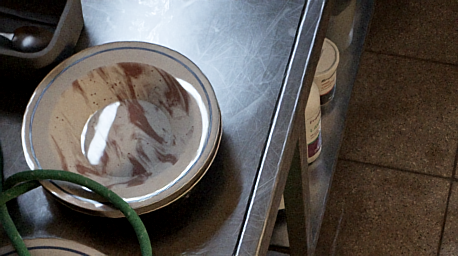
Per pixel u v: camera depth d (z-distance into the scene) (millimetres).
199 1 1146
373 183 2014
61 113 1033
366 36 1964
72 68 1048
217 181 1040
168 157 1018
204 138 1002
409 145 2049
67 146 1025
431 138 2053
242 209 1023
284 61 1102
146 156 1032
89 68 1048
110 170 1026
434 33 2170
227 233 1012
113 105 1061
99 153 1036
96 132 1047
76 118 1045
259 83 1091
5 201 1000
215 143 1014
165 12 1142
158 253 1007
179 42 1122
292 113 1068
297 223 1561
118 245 1013
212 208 1026
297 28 1123
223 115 1076
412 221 1971
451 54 2143
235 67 1103
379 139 2059
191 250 1006
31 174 978
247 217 1016
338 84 1897
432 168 2022
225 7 1140
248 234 1007
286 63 1101
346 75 1905
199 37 1124
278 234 1763
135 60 1050
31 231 1026
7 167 1062
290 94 1079
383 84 2119
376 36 2175
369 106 2096
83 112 1051
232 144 1059
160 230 1018
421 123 2071
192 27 1130
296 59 1099
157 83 1049
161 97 1052
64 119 1035
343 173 2028
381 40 2170
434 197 1992
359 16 1966
